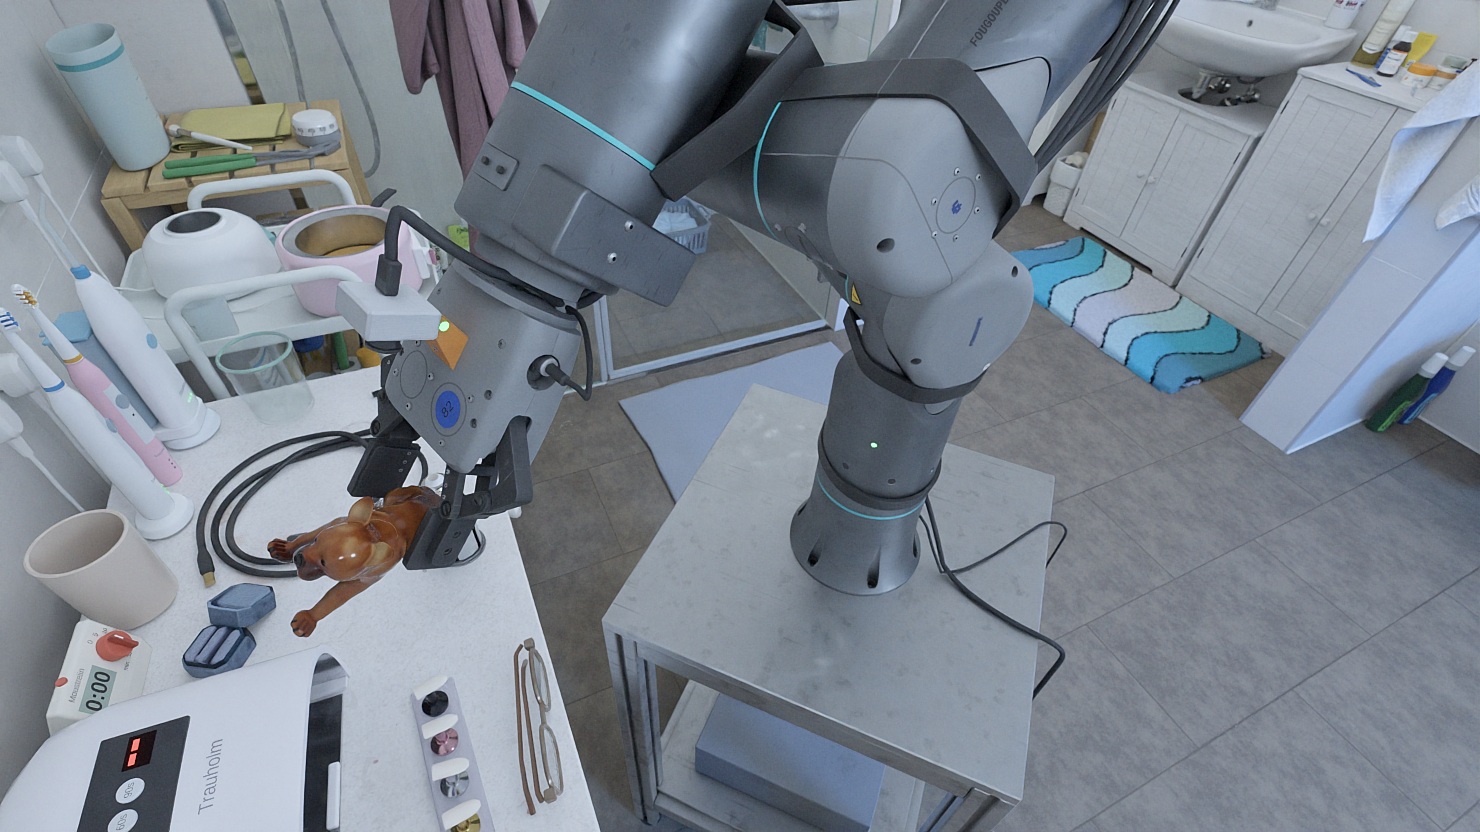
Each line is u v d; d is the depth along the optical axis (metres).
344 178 1.098
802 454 0.932
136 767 0.452
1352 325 1.763
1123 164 2.703
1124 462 1.931
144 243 0.904
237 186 0.992
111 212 0.994
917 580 0.793
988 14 0.308
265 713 0.484
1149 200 2.645
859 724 0.668
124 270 1.029
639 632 0.727
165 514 0.695
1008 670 0.718
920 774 0.675
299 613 0.358
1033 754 1.327
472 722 0.579
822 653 0.720
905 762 0.672
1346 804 1.290
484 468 0.391
